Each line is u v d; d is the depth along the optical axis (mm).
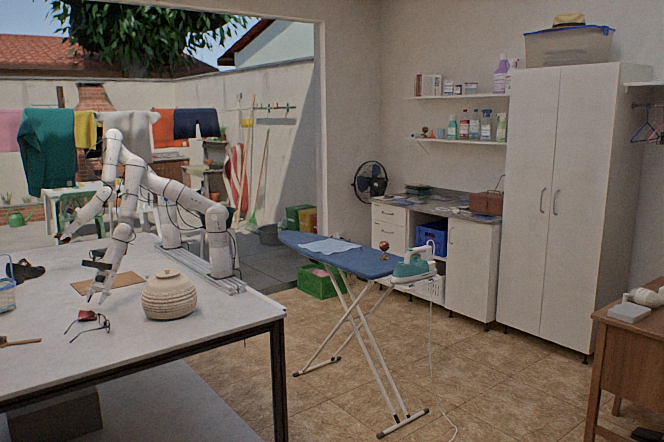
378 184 4858
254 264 5645
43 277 2477
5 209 7810
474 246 3745
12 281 2056
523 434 2614
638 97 3058
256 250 6216
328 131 4813
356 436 2628
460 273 3889
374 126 5160
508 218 3579
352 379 3194
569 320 3313
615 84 2871
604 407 2833
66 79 8421
